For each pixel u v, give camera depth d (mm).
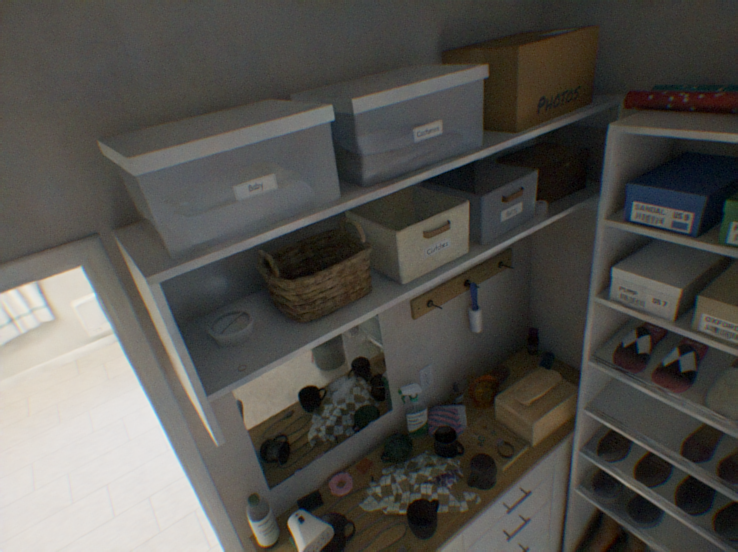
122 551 2704
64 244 1044
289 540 1496
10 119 928
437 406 2000
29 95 932
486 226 1388
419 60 1429
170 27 1029
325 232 1349
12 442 3625
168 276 865
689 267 1382
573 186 1651
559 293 2083
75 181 1022
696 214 1194
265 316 1243
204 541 2681
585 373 1683
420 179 1140
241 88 1156
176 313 1252
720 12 1266
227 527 1591
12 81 911
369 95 1004
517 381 2131
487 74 1170
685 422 1622
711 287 1285
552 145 1716
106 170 1049
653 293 1370
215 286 1290
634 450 1822
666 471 1701
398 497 1693
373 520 1650
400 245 1221
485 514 1695
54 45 929
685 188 1214
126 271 1144
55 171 996
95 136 1016
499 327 2174
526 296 2218
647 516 1794
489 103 1355
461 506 1620
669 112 1281
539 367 2007
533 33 1464
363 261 1217
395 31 1349
